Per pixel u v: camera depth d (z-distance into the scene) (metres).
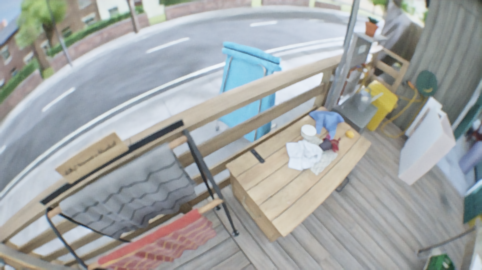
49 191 0.486
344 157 1.133
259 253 1.227
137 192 0.644
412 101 1.742
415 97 1.670
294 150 1.189
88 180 0.552
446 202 1.146
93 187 0.492
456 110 1.073
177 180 0.761
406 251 0.970
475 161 1.030
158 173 0.663
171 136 0.717
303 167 1.078
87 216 0.524
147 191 0.679
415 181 1.481
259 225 1.289
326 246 1.209
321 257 1.149
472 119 0.673
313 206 0.916
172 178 0.735
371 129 2.075
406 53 3.708
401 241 1.062
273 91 0.946
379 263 0.986
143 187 0.650
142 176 0.600
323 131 1.310
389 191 1.467
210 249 1.278
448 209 1.069
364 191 1.517
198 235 0.845
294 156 1.142
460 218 0.885
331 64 1.182
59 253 0.651
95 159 0.494
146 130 0.737
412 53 3.497
